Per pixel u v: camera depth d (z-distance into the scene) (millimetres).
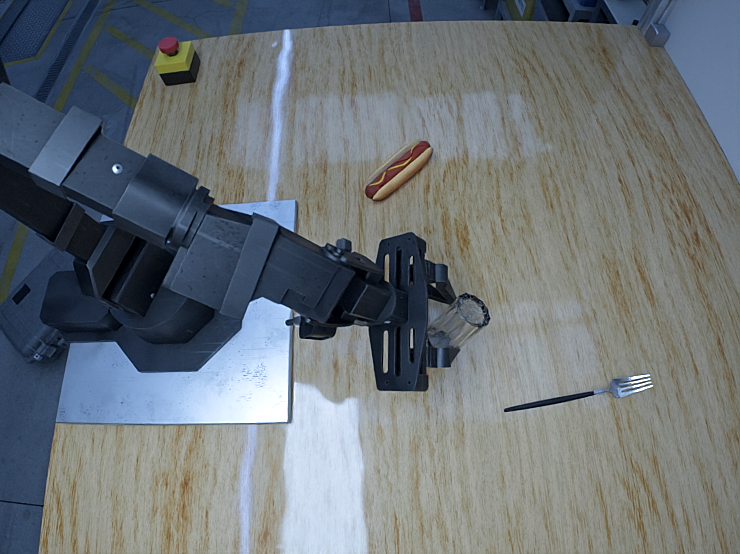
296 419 520
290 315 562
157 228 229
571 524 457
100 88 2128
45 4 2583
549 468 485
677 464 477
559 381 529
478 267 600
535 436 502
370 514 471
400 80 766
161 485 488
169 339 519
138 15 2415
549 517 462
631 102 735
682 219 626
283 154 698
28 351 1343
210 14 2364
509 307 574
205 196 240
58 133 207
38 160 201
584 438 498
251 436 512
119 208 219
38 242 1718
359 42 817
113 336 545
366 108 737
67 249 369
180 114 749
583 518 459
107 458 501
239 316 261
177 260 242
